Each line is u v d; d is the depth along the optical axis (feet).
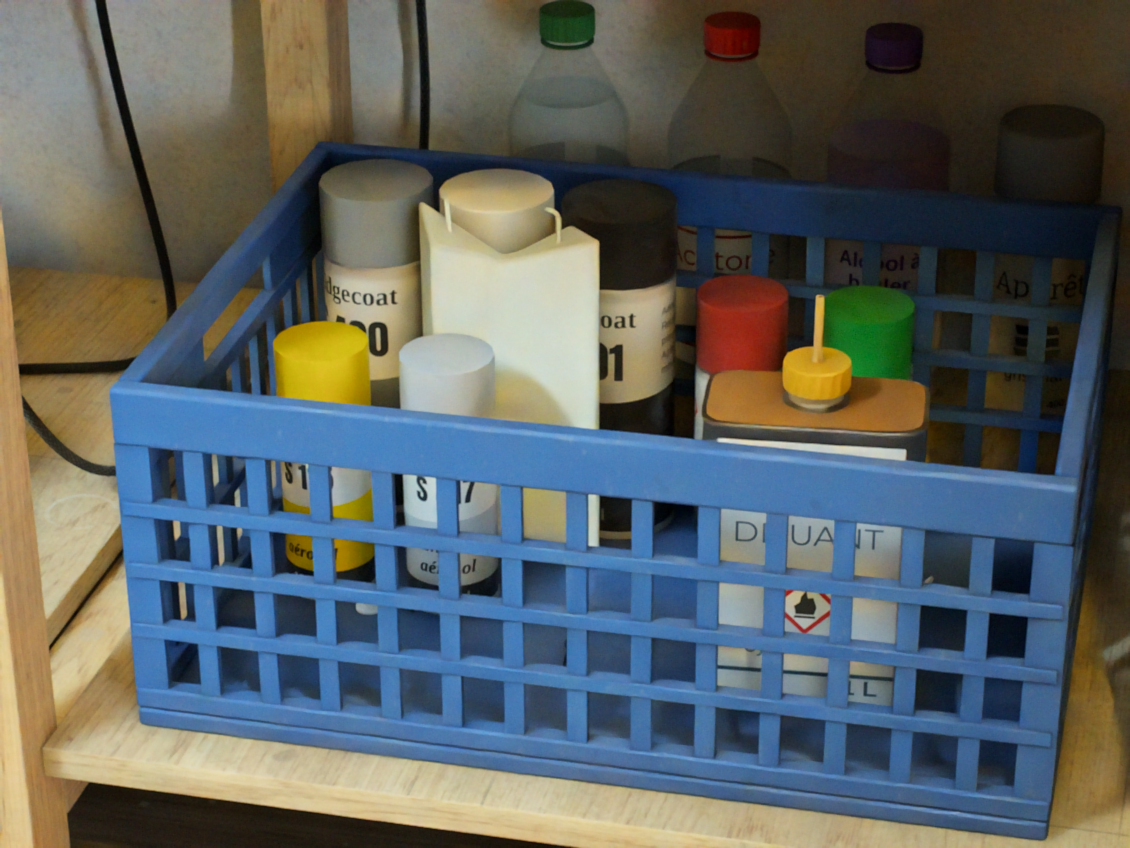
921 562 4.346
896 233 5.266
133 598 4.734
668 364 5.219
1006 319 5.720
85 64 6.405
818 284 5.370
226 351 5.022
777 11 5.959
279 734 4.785
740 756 4.612
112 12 6.329
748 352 5.114
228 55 6.310
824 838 4.540
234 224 6.505
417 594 4.597
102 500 5.567
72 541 5.423
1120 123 5.894
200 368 4.905
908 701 4.467
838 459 4.306
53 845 4.903
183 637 4.739
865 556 4.629
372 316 5.236
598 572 5.222
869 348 5.050
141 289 6.456
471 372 4.877
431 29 6.164
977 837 4.539
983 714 4.786
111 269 6.639
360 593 4.612
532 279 5.020
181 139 6.436
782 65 6.011
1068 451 4.322
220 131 6.403
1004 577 5.191
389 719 4.721
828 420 4.554
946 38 5.898
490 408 4.947
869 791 4.555
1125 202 5.971
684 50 6.048
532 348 5.085
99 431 5.830
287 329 5.029
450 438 4.436
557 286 5.001
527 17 6.098
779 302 5.111
